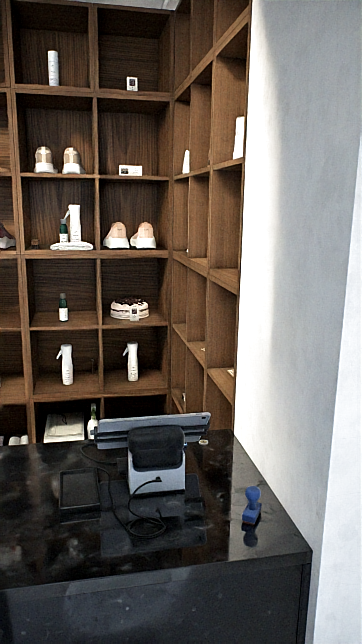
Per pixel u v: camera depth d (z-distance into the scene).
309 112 0.895
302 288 0.947
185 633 0.922
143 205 2.643
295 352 0.988
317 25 0.856
